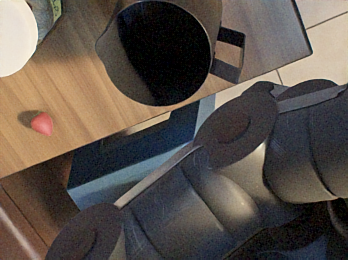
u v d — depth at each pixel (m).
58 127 0.618
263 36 0.538
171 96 0.455
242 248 0.127
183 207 0.106
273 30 0.534
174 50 0.552
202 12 0.417
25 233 1.103
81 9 0.542
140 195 0.112
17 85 0.594
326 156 0.095
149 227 0.106
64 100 0.598
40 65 0.579
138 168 0.938
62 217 1.308
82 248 0.111
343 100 0.096
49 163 1.338
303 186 0.100
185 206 0.106
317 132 0.096
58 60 0.573
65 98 0.597
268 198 0.108
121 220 0.110
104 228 0.112
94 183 0.964
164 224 0.106
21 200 1.178
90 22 0.548
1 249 1.106
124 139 1.027
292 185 0.101
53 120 0.613
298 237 0.120
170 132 0.956
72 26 0.552
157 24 0.540
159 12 0.533
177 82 0.482
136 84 0.467
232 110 0.115
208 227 0.105
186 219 0.105
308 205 0.112
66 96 0.595
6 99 0.605
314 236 0.118
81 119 0.609
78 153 1.069
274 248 0.122
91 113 0.604
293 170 0.100
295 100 0.106
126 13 0.535
